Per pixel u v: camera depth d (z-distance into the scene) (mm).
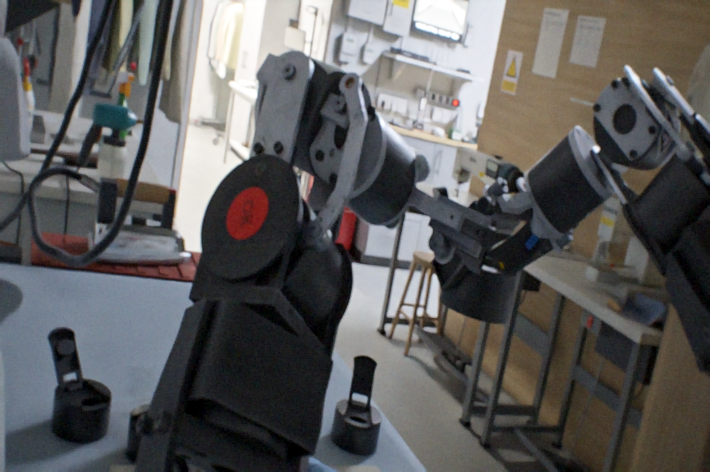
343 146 456
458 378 4138
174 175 5129
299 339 387
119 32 4564
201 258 403
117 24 4604
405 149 514
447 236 518
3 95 1273
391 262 4421
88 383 907
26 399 918
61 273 1320
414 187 520
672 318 2419
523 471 3322
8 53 1247
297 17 8255
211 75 9747
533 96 4141
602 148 590
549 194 614
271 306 373
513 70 4329
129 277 1395
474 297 656
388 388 3777
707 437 2618
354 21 5707
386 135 487
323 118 434
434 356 4356
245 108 8365
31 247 1427
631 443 3293
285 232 381
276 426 370
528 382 3974
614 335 2905
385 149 484
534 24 4186
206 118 9994
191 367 369
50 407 916
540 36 4125
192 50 5267
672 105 593
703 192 507
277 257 379
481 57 6228
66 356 901
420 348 4419
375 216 516
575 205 609
